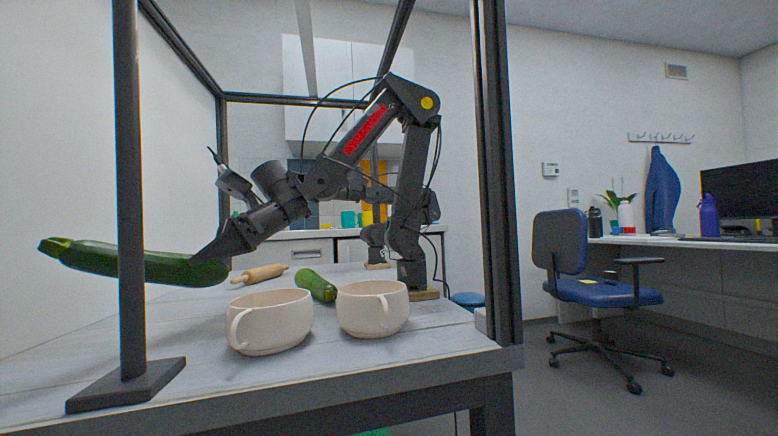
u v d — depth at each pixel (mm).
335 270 898
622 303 1389
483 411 299
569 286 1618
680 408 1200
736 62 2875
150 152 606
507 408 302
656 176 2437
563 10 2117
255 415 235
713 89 2779
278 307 298
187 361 294
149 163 601
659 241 1542
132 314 243
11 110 341
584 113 2381
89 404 216
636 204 2487
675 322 2022
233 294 610
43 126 379
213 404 227
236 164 1710
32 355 329
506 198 302
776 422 1099
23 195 351
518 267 300
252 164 1732
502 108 303
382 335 330
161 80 658
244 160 1722
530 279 2197
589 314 2287
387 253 1324
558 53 2336
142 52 593
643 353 1506
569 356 1694
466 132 2105
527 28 2269
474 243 2090
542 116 2276
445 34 2090
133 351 243
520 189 2202
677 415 1159
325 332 359
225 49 1724
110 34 506
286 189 472
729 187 1535
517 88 2227
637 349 1745
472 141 2114
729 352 1659
